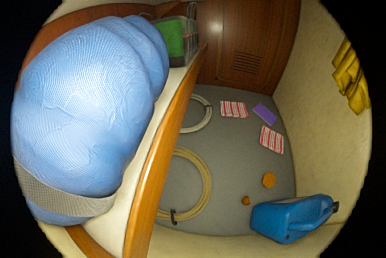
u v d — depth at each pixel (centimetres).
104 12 11.4
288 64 53.5
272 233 15.8
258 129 69.0
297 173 41.7
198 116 78.8
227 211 41.0
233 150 61.4
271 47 50.9
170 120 16.9
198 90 98.5
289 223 12.9
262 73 74.7
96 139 6.9
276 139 61.3
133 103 10.1
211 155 60.7
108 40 5.8
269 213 24.5
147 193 11.0
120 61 7.5
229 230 33.9
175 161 59.7
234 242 24.3
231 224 36.0
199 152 62.3
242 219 36.7
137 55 9.5
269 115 75.2
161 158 15.0
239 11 35.7
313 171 27.6
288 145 58.2
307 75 34.3
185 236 30.5
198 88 100.6
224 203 43.9
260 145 61.4
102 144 7.7
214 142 65.6
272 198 40.0
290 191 38.8
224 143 64.7
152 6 32.4
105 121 7.1
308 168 32.7
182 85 21.4
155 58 12.9
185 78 23.2
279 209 21.1
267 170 51.0
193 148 64.1
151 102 14.4
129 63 8.5
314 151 30.8
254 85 88.5
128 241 5.6
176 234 31.1
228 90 97.4
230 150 61.6
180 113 22.2
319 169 23.2
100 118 6.6
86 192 5.1
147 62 12.2
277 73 68.4
